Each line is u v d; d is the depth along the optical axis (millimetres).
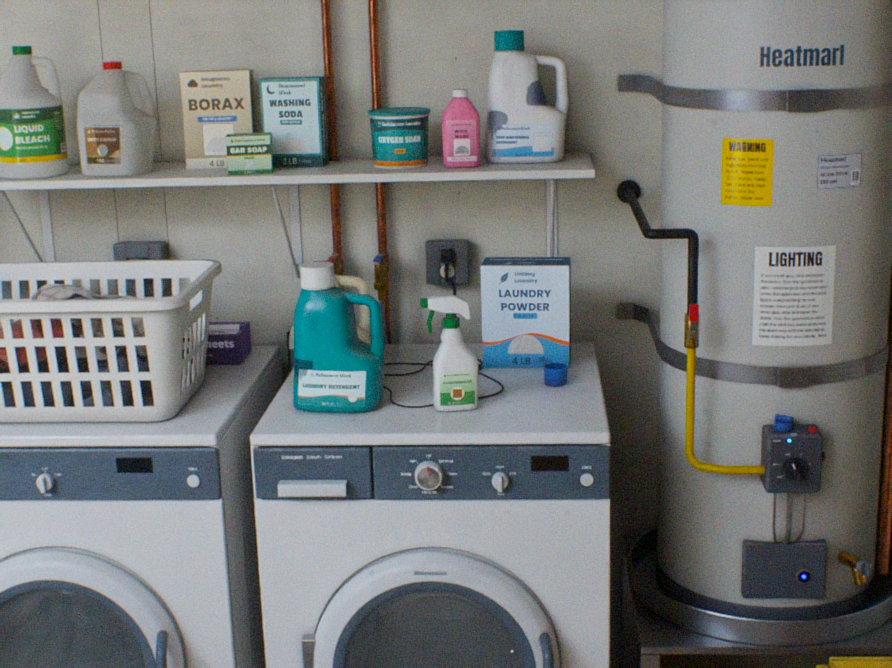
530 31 3079
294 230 3232
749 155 2573
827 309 2629
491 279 2893
